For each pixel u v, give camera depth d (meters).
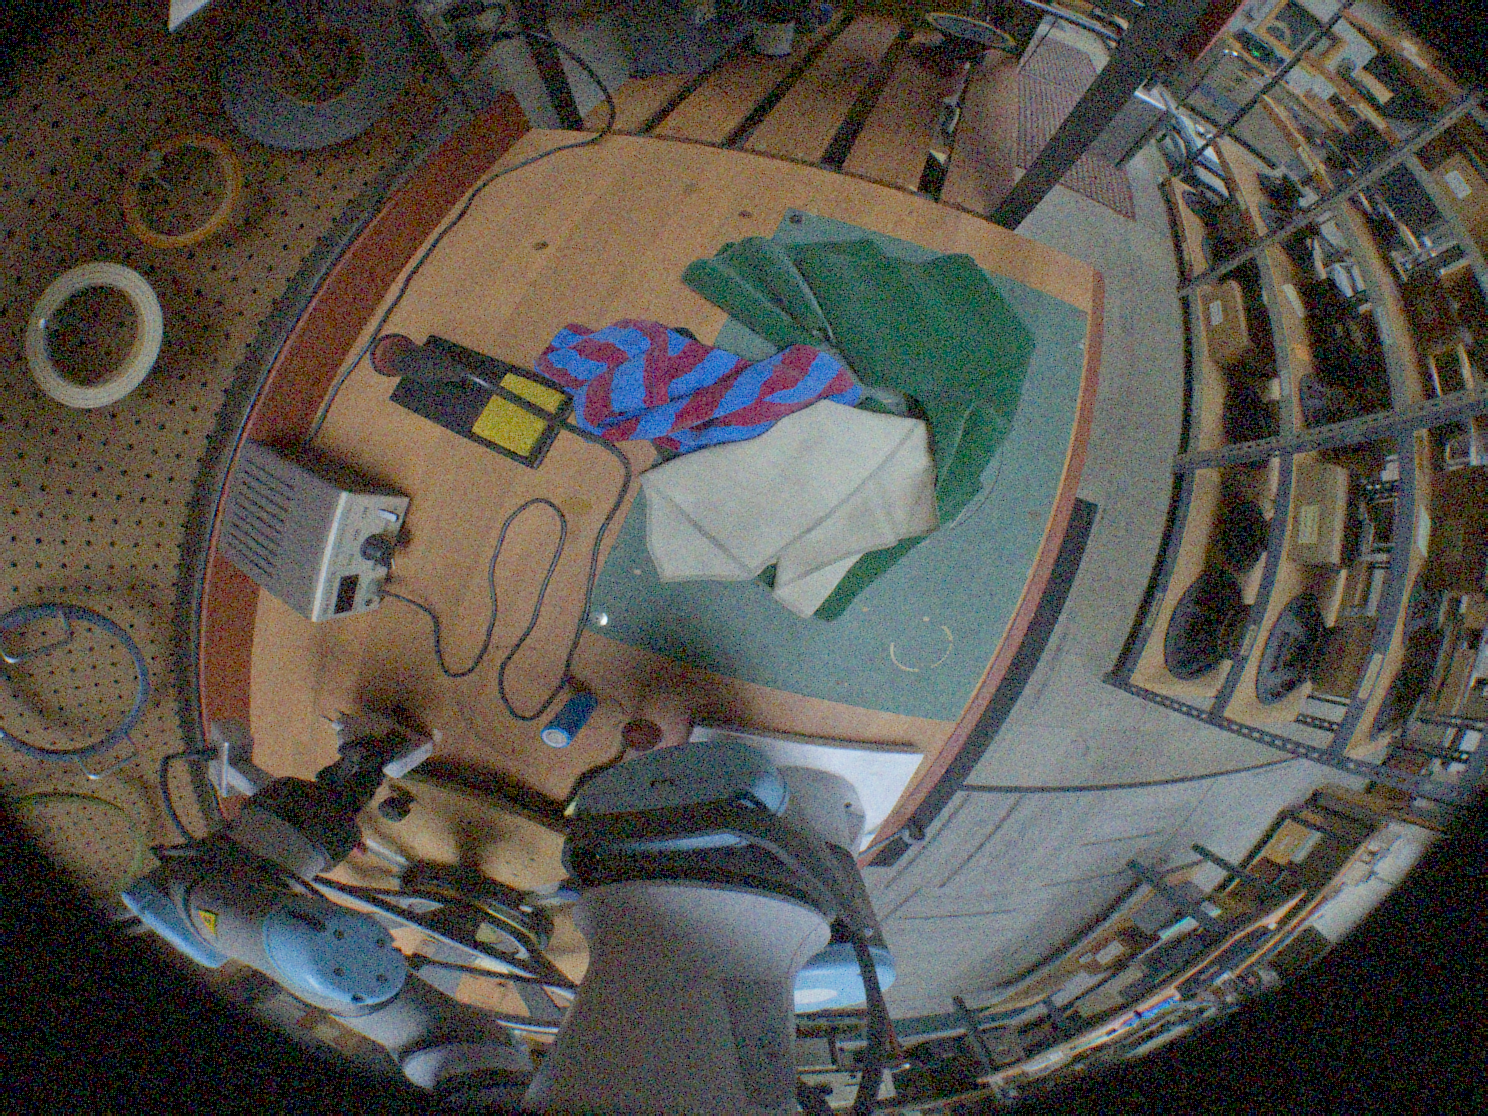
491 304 0.382
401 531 0.338
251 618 0.306
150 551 0.195
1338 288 0.724
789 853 0.105
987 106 0.508
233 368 0.260
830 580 0.309
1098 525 1.211
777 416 0.324
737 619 0.324
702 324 0.376
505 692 0.310
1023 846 0.937
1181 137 1.432
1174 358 1.338
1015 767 1.037
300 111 0.175
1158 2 0.103
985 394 0.346
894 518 0.321
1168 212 1.517
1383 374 1.106
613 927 0.068
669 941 0.061
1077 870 0.863
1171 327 1.367
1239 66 1.100
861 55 0.534
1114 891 0.776
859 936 0.087
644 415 0.300
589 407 0.285
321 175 0.251
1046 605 1.160
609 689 0.313
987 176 0.468
